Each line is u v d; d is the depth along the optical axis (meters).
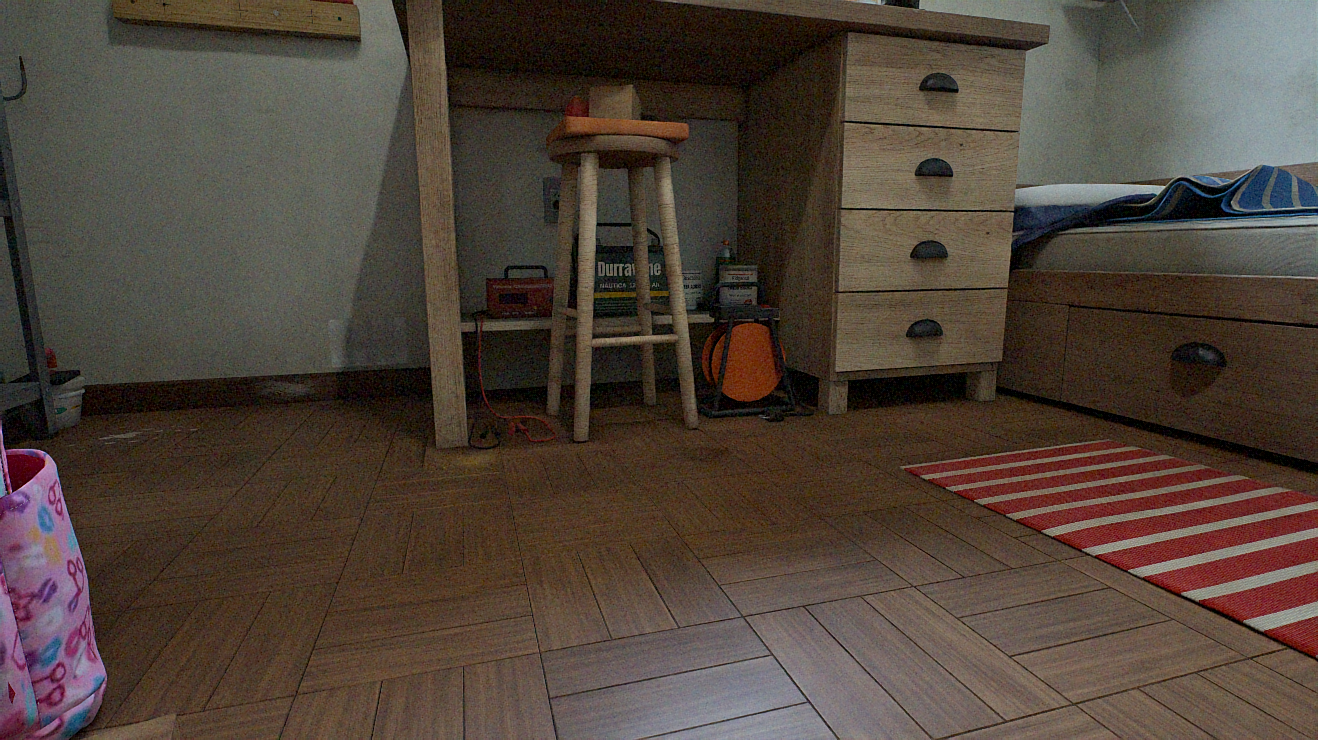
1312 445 1.107
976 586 0.750
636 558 0.826
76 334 1.565
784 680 0.588
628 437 1.372
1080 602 0.714
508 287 1.625
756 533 0.897
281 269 1.668
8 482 0.513
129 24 1.499
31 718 0.470
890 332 1.543
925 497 1.024
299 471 1.168
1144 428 1.413
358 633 0.665
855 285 1.496
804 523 0.929
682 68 1.684
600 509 0.986
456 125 1.732
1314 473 1.119
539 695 0.570
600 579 0.773
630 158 1.372
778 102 1.700
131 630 0.672
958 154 1.519
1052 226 1.599
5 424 1.473
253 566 0.810
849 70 1.408
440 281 1.247
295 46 1.599
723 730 0.526
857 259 1.487
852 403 1.668
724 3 1.269
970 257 1.574
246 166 1.610
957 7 2.099
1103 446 1.270
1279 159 1.798
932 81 1.449
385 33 1.650
